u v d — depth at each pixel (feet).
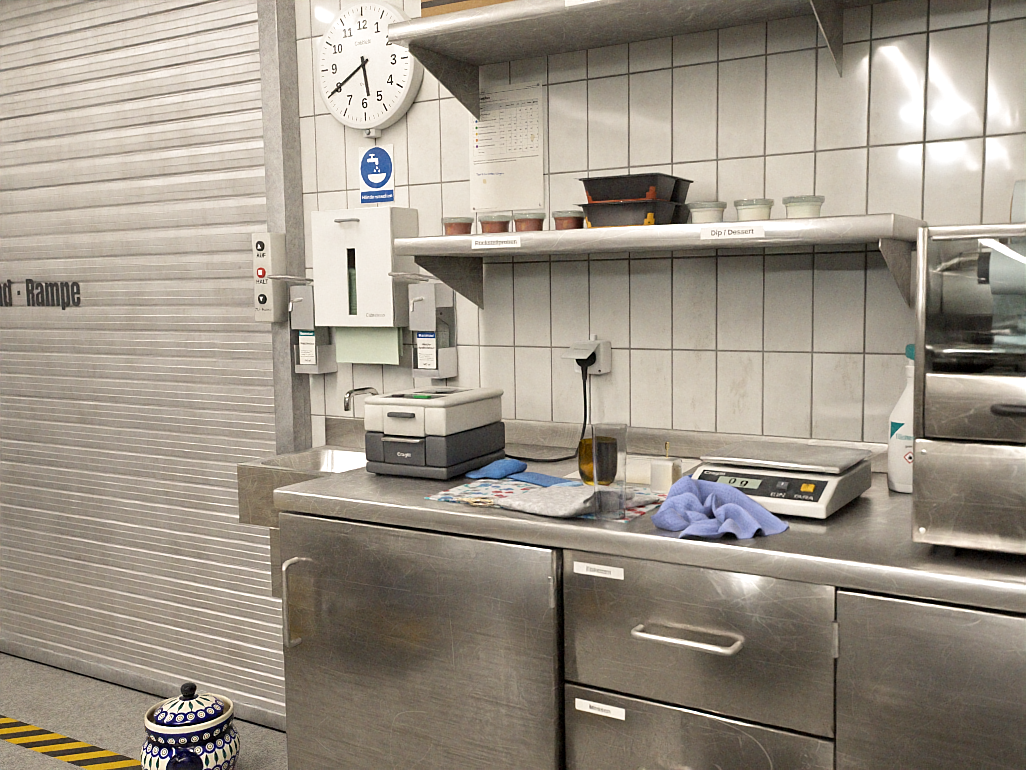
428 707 6.001
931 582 4.462
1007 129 6.213
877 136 6.600
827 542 4.965
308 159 9.131
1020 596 4.284
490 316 8.271
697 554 5.022
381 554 6.085
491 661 5.733
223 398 9.738
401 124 8.562
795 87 6.842
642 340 7.587
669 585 5.202
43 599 11.529
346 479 6.785
